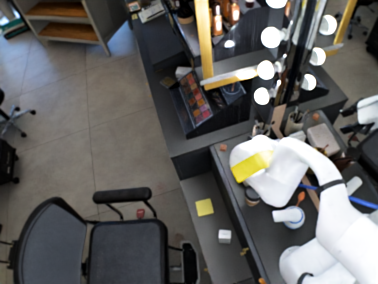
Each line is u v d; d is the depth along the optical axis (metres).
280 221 0.834
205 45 0.698
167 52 1.361
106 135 2.320
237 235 1.121
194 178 1.316
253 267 0.933
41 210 0.965
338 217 0.363
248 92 0.997
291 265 0.555
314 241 0.596
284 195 0.476
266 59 0.835
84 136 2.342
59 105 2.604
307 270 0.540
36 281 0.873
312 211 0.912
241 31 0.772
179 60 1.381
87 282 1.196
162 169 2.079
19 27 3.539
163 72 1.384
